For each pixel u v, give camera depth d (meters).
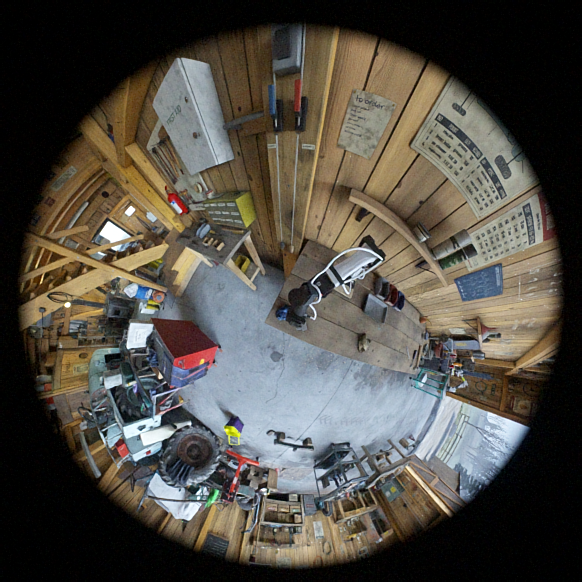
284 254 0.916
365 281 0.694
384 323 0.577
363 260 0.256
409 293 0.594
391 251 0.448
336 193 0.345
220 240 0.715
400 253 0.409
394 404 0.904
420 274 0.389
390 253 0.464
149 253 0.821
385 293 0.633
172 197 0.428
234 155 0.218
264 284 1.565
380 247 0.483
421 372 0.900
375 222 0.370
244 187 0.454
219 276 1.584
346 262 0.281
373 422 0.822
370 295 0.640
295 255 0.857
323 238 0.699
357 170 0.190
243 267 1.214
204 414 0.827
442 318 0.411
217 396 1.023
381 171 0.140
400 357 0.527
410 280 0.495
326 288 0.314
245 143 0.158
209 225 0.784
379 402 0.989
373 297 0.637
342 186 0.295
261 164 0.283
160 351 0.458
